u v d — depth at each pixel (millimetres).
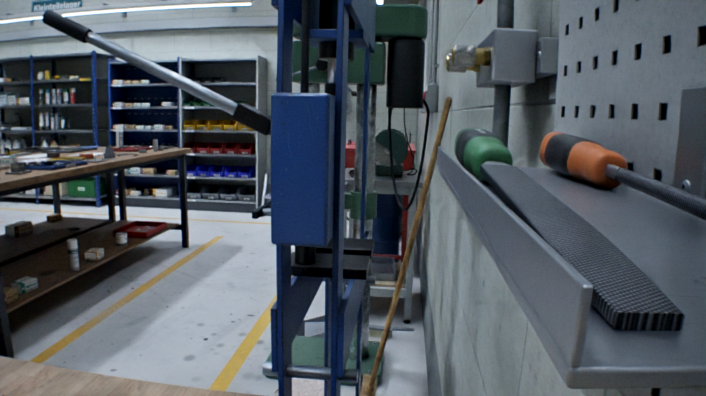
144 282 3503
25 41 6368
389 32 2052
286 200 841
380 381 2262
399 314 3105
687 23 229
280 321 966
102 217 5580
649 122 276
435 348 1979
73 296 3147
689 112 226
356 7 937
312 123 815
